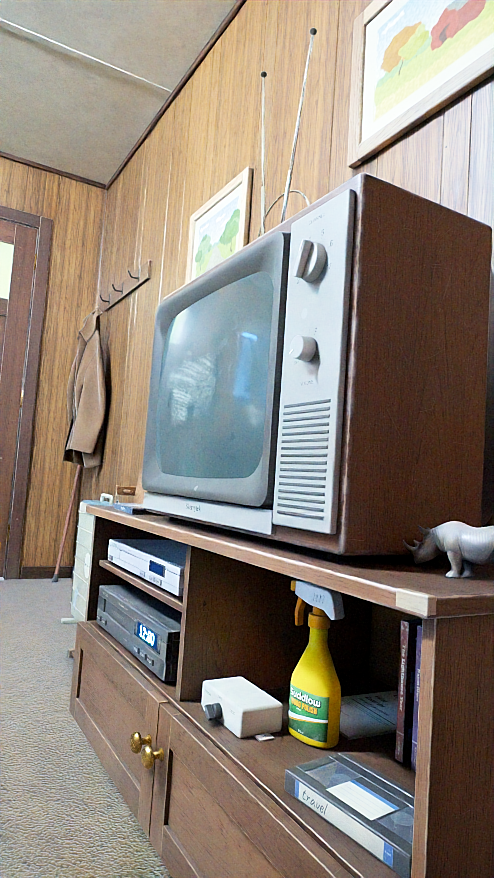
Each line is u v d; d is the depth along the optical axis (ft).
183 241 7.973
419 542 2.144
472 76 3.700
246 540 2.809
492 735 1.770
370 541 2.155
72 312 11.459
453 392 2.406
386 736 2.879
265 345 2.644
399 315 2.266
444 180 3.928
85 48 8.059
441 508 2.349
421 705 1.679
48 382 11.187
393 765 2.579
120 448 9.498
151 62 8.242
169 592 3.622
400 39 4.396
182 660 3.156
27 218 11.037
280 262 2.546
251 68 6.664
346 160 4.911
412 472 2.274
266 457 2.486
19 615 8.182
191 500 3.168
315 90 5.439
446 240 2.415
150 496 3.709
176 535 3.144
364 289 2.180
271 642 3.442
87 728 4.184
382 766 2.563
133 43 7.902
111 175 11.463
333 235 2.260
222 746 2.649
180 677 3.152
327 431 2.166
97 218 11.772
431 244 2.369
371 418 2.177
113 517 4.128
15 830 3.361
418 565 2.304
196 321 3.329
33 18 7.584
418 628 2.596
